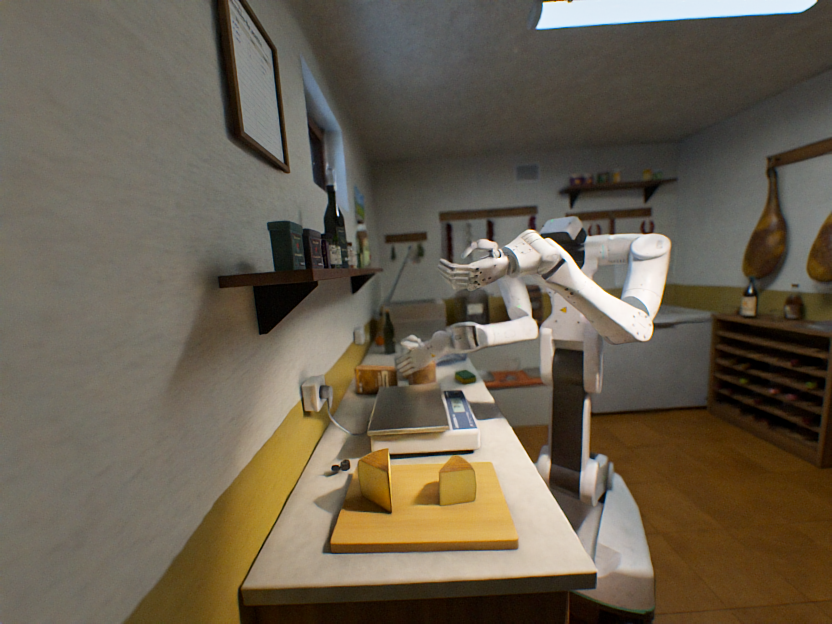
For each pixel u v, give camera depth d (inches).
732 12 47.53
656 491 66.66
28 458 9.80
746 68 67.85
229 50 22.04
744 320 82.99
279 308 24.71
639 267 33.14
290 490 28.81
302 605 20.61
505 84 68.90
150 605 13.68
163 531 14.71
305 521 24.80
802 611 42.10
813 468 68.88
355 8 45.88
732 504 61.40
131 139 14.44
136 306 14.17
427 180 115.65
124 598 12.53
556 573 19.20
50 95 11.10
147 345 14.62
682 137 108.57
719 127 96.81
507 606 20.35
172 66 17.37
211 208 20.12
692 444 81.60
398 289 121.22
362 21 48.45
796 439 73.04
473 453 32.16
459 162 114.55
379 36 51.93
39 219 10.56
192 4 19.38
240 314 22.68
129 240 14.03
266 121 27.97
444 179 115.50
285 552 22.08
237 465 21.00
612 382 97.90
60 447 10.73
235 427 21.11
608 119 90.33
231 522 19.88
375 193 116.52
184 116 18.12
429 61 59.36
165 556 14.70
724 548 52.48
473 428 31.77
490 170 114.79
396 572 20.03
